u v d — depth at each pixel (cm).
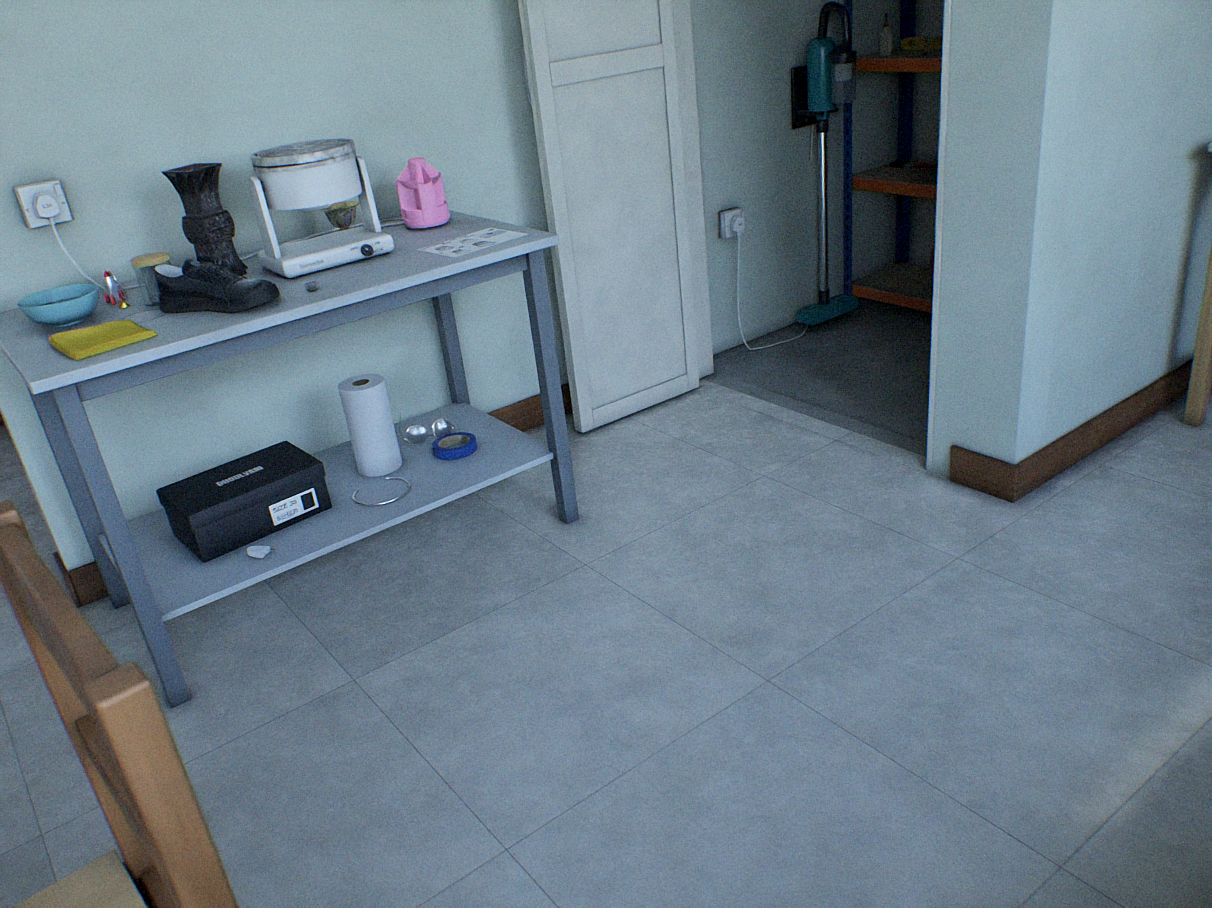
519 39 271.2
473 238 228.5
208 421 250.3
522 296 296.1
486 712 192.2
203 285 194.7
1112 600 202.6
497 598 227.4
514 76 273.5
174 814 68.2
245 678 210.4
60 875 166.6
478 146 273.1
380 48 249.0
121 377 180.2
